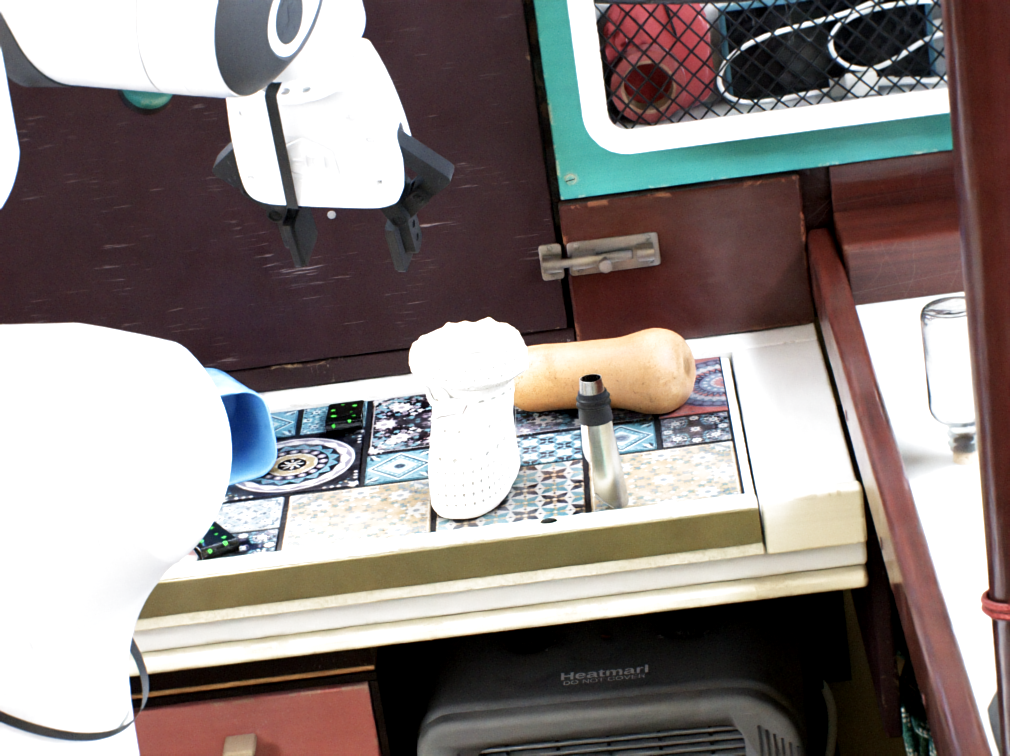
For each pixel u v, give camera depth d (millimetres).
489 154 2082
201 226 2103
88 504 1211
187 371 1239
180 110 2070
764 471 1913
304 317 2130
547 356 2026
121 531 1217
